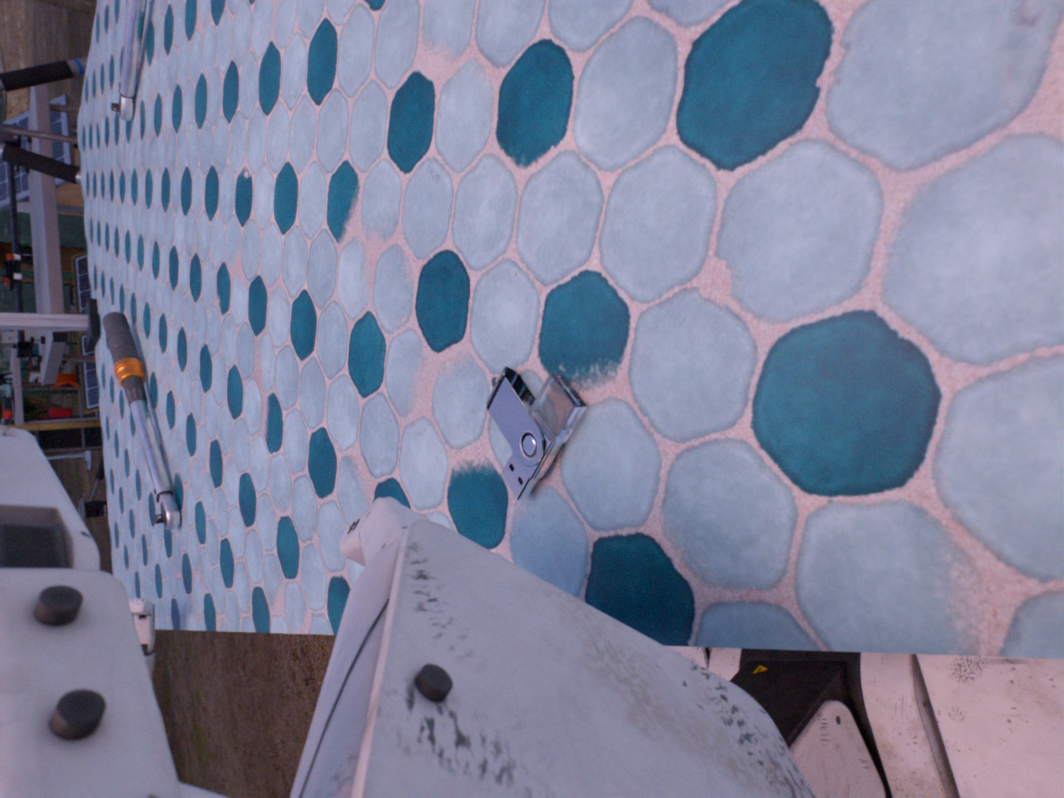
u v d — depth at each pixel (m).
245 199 0.467
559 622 0.113
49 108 2.393
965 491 0.131
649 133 0.188
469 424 0.263
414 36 0.284
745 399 0.167
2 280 6.209
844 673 0.546
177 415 0.656
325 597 0.383
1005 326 0.124
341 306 0.351
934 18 0.132
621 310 0.198
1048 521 0.121
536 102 0.224
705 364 0.176
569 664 0.103
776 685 0.561
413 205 0.290
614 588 0.205
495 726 0.081
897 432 0.140
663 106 0.184
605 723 0.095
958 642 0.133
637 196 0.192
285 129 0.403
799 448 0.157
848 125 0.145
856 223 0.145
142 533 0.831
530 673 0.095
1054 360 0.119
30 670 0.064
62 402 10.086
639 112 0.190
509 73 0.235
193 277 0.587
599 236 0.204
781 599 0.162
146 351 0.766
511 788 0.074
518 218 0.234
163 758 0.064
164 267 0.676
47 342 2.349
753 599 0.168
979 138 0.126
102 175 0.970
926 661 0.510
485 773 0.074
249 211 0.461
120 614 0.076
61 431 6.040
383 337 0.316
